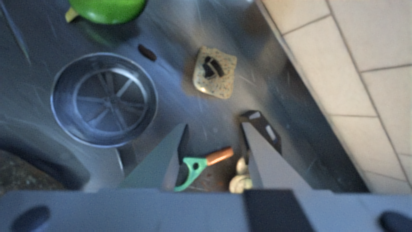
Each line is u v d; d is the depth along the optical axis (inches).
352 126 14.26
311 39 11.11
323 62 11.75
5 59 8.95
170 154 3.61
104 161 11.06
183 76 12.97
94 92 10.65
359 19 8.79
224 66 12.61
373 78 10.45
